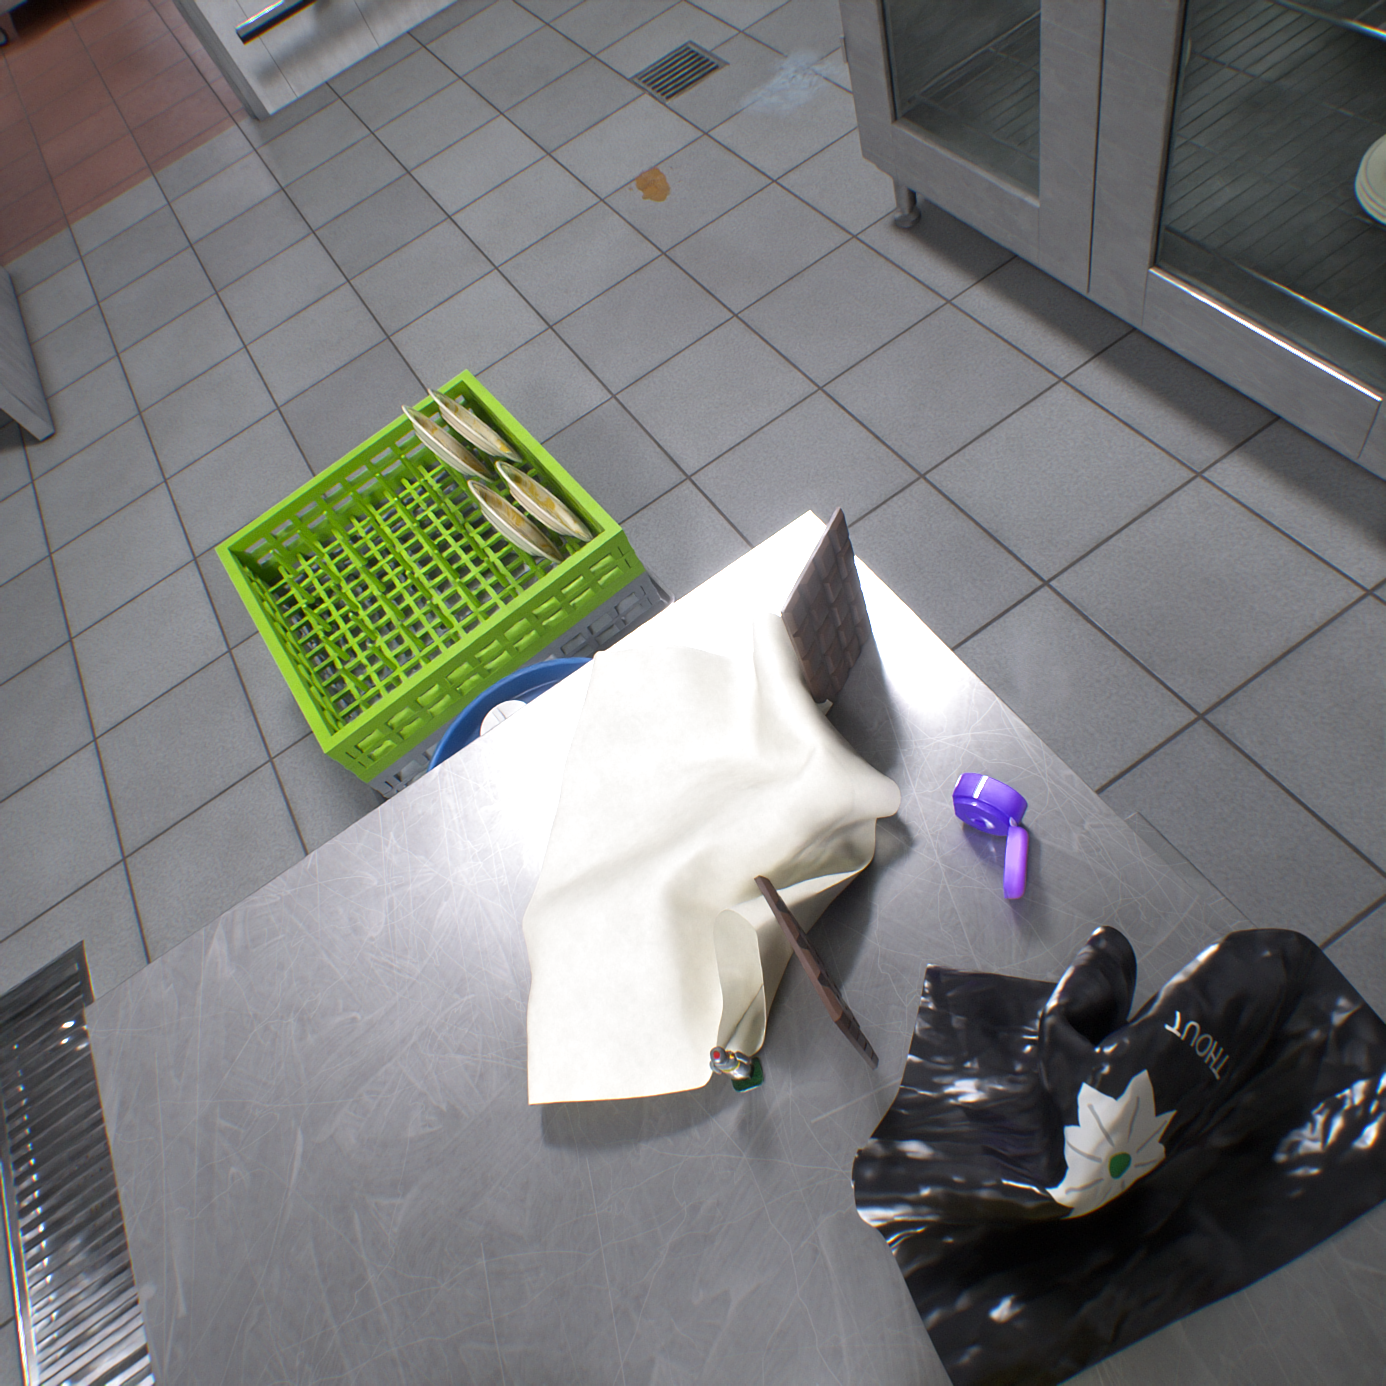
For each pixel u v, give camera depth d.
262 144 3.001
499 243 2.393
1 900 1.769
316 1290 0.518
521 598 1.374
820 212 2.126
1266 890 1.228
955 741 0.576
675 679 0.628
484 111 2.738
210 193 2.930
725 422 1.886
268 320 2.496
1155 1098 0.392
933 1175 0.417
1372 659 1.336
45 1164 1.487
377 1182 0.538
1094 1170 0.385
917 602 1.572
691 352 2.012
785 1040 0.518
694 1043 0.510
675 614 0.677
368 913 0.624
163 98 3.376
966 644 1.511
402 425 1.642
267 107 3.068
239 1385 0.505
